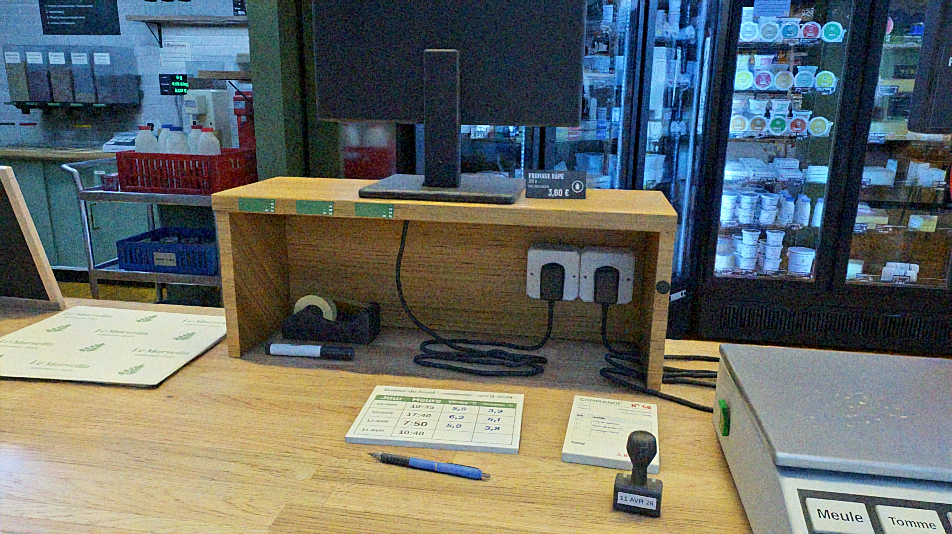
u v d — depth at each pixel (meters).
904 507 0.507
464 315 1.126
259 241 1.045
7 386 0.898
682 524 0.633
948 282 3.402
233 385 0.912
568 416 0.841
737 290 3.584
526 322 1.111
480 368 0.983
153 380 0.903
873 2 3.190
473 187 0.945
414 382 0.931
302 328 1.074
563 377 0.956
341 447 0.759
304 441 0.770
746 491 0.635
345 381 0.931
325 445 0.763
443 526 0.624
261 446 0.758
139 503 0.651
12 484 0.679
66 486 0.677
